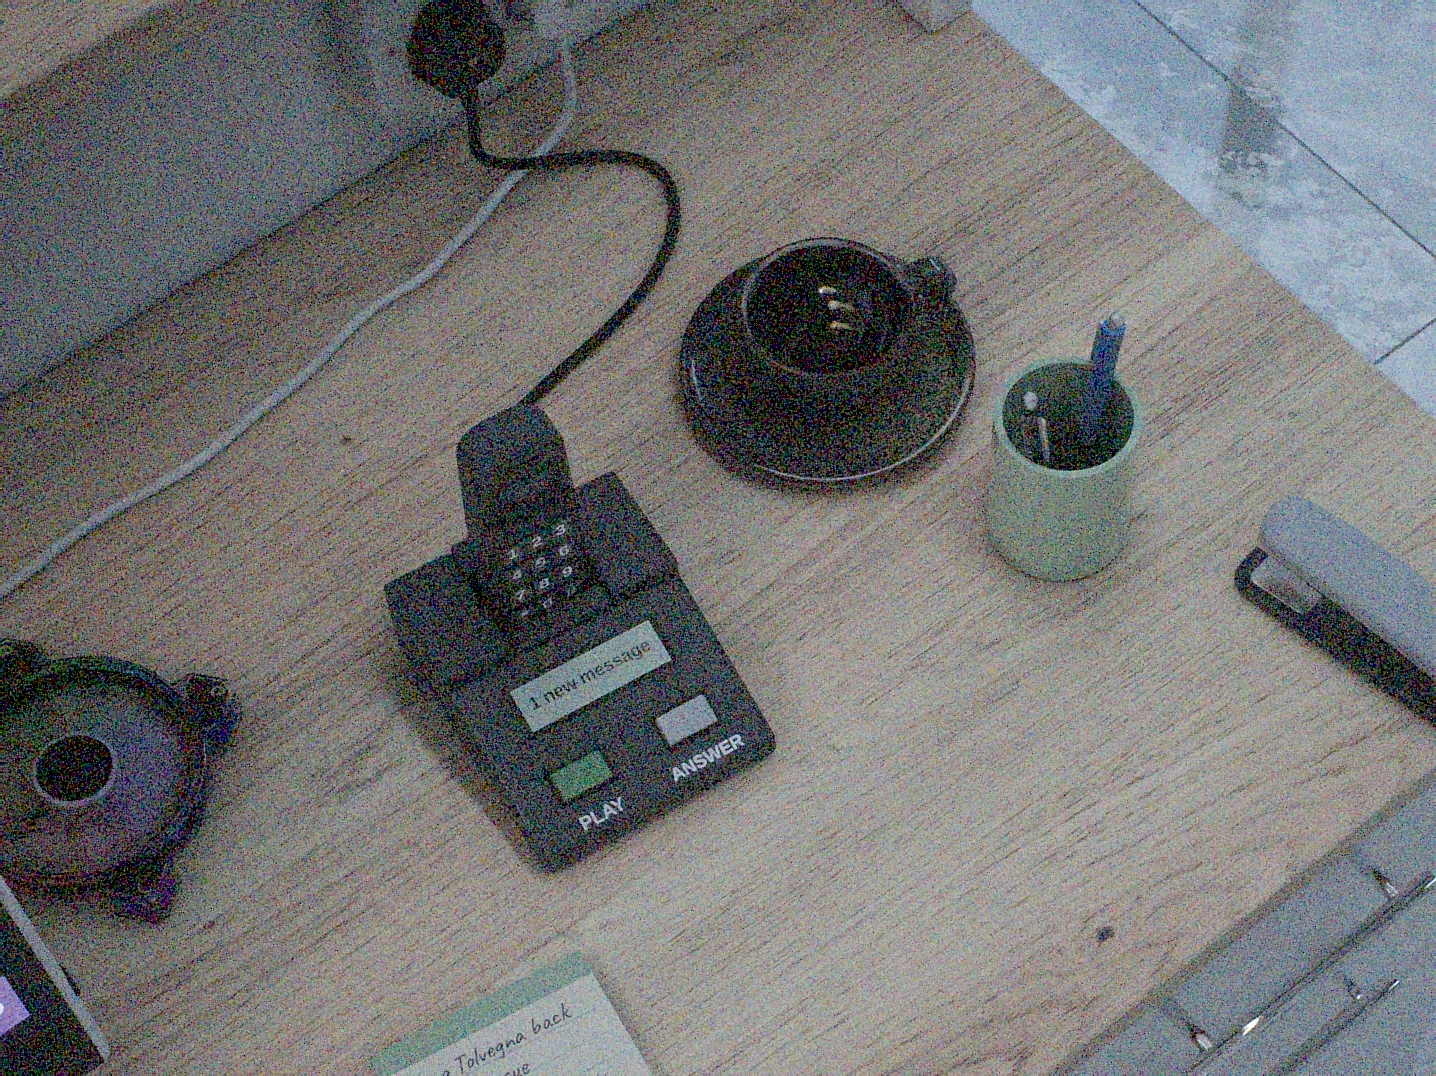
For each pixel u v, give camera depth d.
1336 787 1.478
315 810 1.465
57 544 1.529
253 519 1.544
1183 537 1.546
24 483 1.553
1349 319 2.526
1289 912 1.577
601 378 1.589
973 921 1.441
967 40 1.703
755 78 1.688
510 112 1.674
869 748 1.485
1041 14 2.682
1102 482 1.460
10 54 1.251
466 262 1.624
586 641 1.462
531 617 1.465
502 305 1.611
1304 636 1.516
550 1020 1.405
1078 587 1.531
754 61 1.694
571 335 1.602
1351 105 2.637
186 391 1.582
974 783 1.477
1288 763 1.484
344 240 1.630
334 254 1.626
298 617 1.517
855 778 1.477
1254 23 2.681
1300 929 1.617
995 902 1.446
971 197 1.650
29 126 1.264
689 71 1.690
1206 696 1.502
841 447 1.562
